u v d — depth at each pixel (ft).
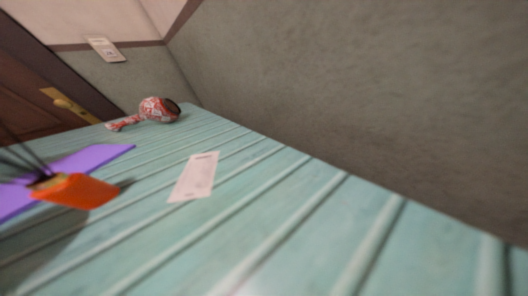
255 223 0.465
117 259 0.427
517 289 0.279
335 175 0.597
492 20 0.356
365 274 0.327
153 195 0.641
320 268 0.347
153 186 0.694
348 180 0.565
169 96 2.789
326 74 0.744
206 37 1.336
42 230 0.557
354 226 0.417
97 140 1.412
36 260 0.458
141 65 2.307
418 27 0.442
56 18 1.651
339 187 0.542
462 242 0.353
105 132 1.618
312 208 0.484
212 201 0.567
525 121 0.414
